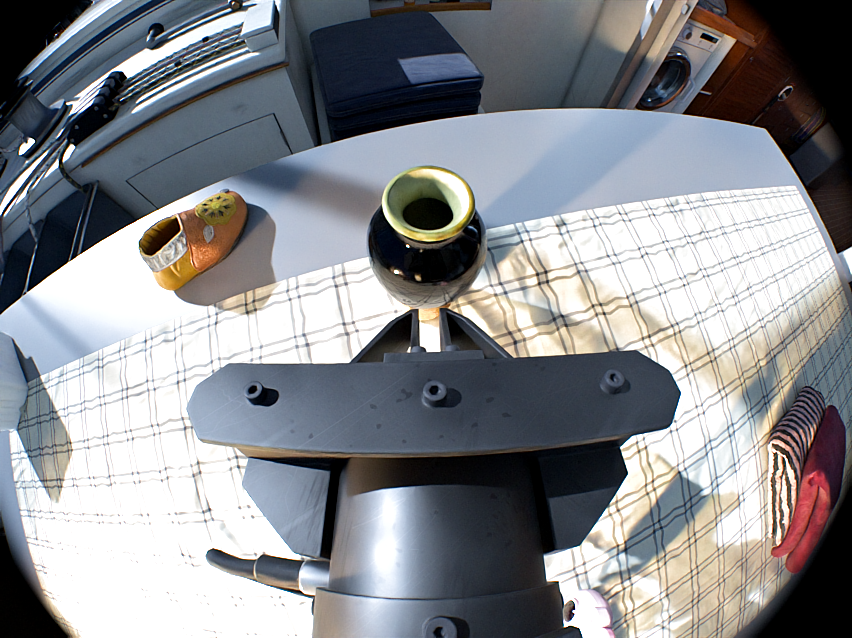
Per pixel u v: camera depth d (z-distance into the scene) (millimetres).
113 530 199
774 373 232
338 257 271
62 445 220
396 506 60
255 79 440
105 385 240
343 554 59
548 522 67
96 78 466
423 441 54
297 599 194
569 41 929
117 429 229
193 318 258
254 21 368
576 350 246
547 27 864
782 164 334
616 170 299
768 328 247
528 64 1048
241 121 516
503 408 57
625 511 208
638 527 203
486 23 842
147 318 259
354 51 655
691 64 861
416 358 72
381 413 58
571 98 1212
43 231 434
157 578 189
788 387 226
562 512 68
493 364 65
